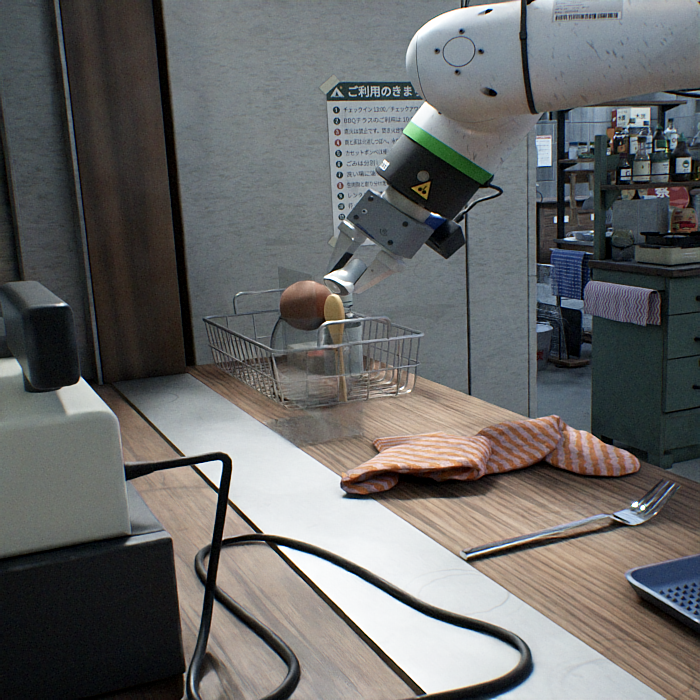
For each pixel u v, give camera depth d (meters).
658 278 3.233
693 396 3.336
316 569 0.697
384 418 1.102
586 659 0.558
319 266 1.607
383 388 1.233
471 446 0.875
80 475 0.516
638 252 3.352
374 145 1.602
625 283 3.389
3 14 1.241
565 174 5.270
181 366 1.388
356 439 1.023
